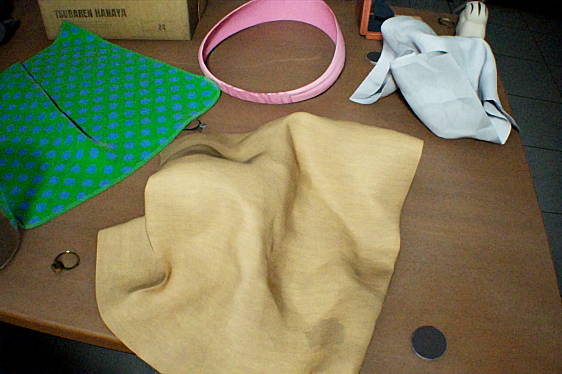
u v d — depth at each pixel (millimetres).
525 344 332
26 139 478
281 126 394
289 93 496
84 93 531
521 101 1768
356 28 637
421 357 326
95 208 418
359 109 517
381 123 502
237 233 328
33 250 385
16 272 370
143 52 591
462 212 421
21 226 402
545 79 1886
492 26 2178
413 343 333
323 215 399
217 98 518
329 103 523
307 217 392
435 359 325
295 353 330
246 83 545
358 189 394
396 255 382
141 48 597
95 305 353
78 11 583
